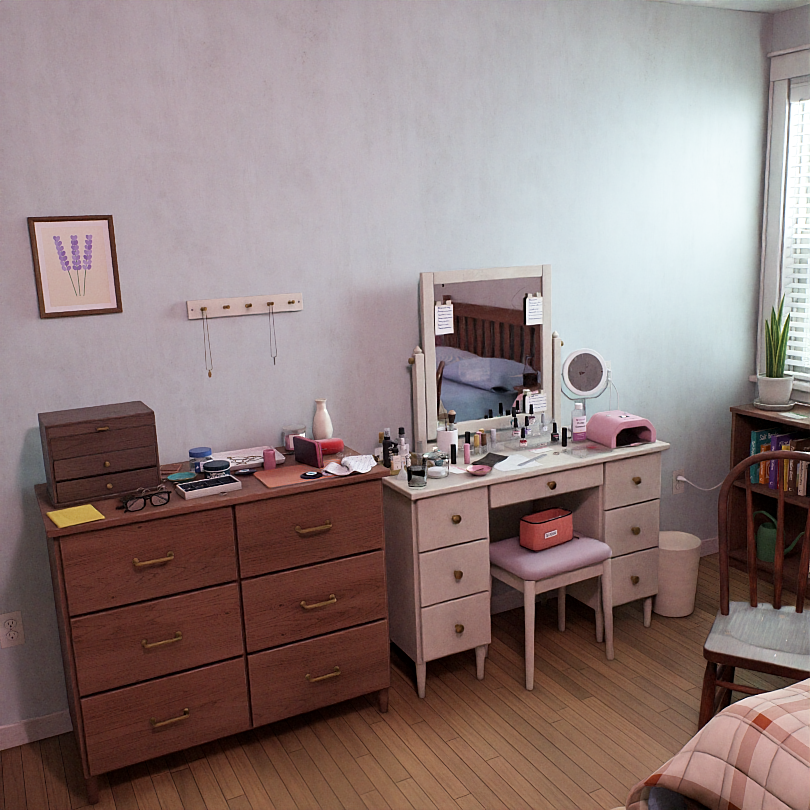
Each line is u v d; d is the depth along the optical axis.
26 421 2.618
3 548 2.650
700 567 3.948
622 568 3.230
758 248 3.905
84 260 2.608
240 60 2.724
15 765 2.663
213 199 2.760
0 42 2.418
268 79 2.774
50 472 2.391
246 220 2.820
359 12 2.873
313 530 2.555
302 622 2.629
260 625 2.567
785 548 3.930
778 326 3.637
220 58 2.695
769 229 3.845
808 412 3.619
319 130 2.880
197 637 2.482
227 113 2.734
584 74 3.320
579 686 2.987
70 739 2.789
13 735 2.752
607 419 3.233
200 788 2.518
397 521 2.897
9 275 2.529
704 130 3.641
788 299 3.881
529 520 3.093
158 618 2.419
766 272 3.889
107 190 2.611
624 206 3.517
